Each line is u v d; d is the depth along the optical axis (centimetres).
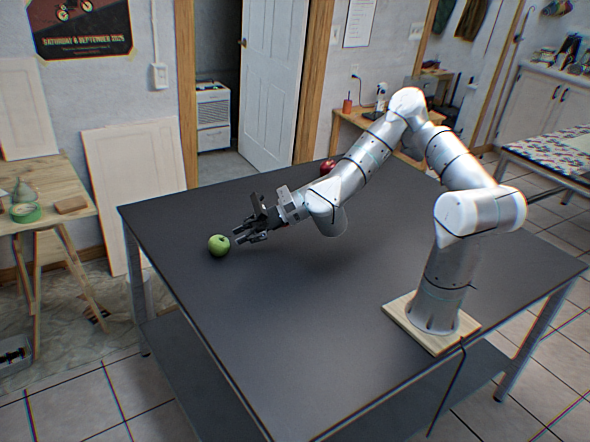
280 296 138.5
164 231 160.4
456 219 109.3
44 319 228.7
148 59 228.4
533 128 416.1
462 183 120.0
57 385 199.2
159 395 199.6
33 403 191.3
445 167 123.9
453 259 116.3
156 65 227.8
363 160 130.8
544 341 248.6
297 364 118.0
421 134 134.0
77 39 206.5
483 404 211.4
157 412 192.9
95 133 228.8
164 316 206.7
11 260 243.8
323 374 116.2
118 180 242.5
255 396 109.1
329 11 270.5
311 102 301.3
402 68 332.2
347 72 305.1
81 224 255.3
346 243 164.7
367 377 116.7
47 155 215.6
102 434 182.9
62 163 211.7
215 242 146.7
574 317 267.2
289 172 206.4
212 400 173.7
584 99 375.6
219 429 164.4
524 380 225.2
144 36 221.7
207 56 377.7
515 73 417.1
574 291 287.3
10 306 233.8
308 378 114.7
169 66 236.2
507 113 432.1
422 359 123.3
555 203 383.1
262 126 356.0
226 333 124.4
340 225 139.0
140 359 214.3
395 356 123.3
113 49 217.0
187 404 171.4
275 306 134.8
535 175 425.7
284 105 322.5
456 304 125.4
